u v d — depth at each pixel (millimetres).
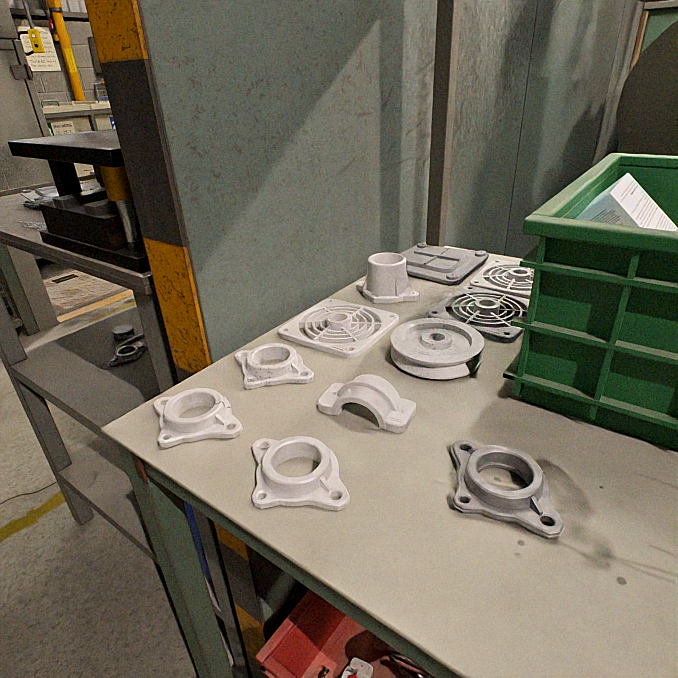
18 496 1412
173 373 596
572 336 349
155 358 600
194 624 519
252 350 476
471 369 445
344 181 610
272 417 406
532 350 382
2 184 2072
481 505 306
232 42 426
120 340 1134
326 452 343
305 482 320
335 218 615
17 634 1054
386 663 754
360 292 629
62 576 1175
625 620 247
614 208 386
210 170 443
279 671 618
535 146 1202
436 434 379
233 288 505
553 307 358
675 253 289
